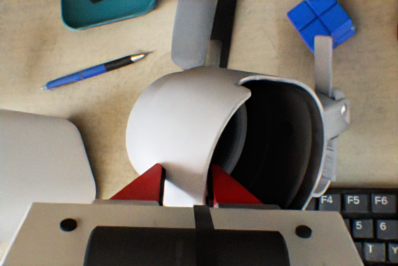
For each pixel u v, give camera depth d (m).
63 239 0.171
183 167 0.239
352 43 0.430
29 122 0.459
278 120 0.306
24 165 0.429
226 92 0.241
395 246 0.388
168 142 0.250
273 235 0.156
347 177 0.424
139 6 0.516
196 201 0.235
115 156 0.520
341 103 0.314
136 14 0.502
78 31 0.551
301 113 0.288
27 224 0.177
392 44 0.416
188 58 0.428
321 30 0.401
